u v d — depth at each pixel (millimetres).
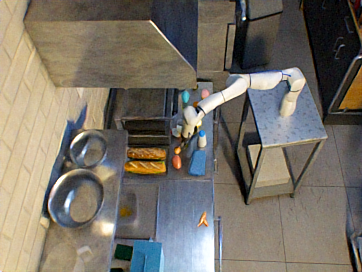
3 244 1061
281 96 2308
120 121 2016
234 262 2642
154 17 1155
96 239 1339
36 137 1265
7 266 1085
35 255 1269
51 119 1391
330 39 3103
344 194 2873
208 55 2214
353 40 2632
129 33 1173
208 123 2215
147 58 1263
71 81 1388
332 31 3058
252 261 2639
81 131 1601
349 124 3205
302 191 2905
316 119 2201
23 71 1167
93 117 1941
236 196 2913
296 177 2973
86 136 1522
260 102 2291
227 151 3138
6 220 1079
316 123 2185
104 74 1344
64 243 1338
